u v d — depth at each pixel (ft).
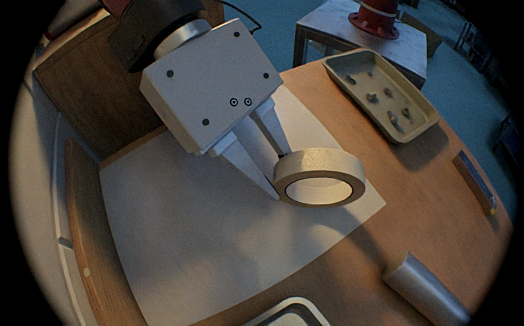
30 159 0.541
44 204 0.561
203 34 0.626
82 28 0.718
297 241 0.960
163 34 0.576
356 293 0.834
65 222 0.670
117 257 0.884
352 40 2.018
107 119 1.197
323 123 1.272
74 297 0.483
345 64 1.526
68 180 0.779
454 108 5.498
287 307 0.800
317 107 1.332
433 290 0.657
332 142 1.206
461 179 1.080
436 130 1.266
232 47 0.682
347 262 0.907
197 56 0.619
